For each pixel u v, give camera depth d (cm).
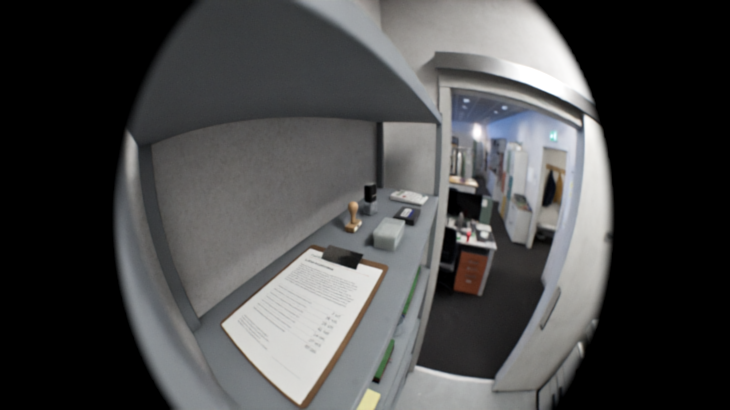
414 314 74.2
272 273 40.3
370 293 35.0
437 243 108.6
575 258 56.1
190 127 18.5
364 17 9.1
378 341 26.0
